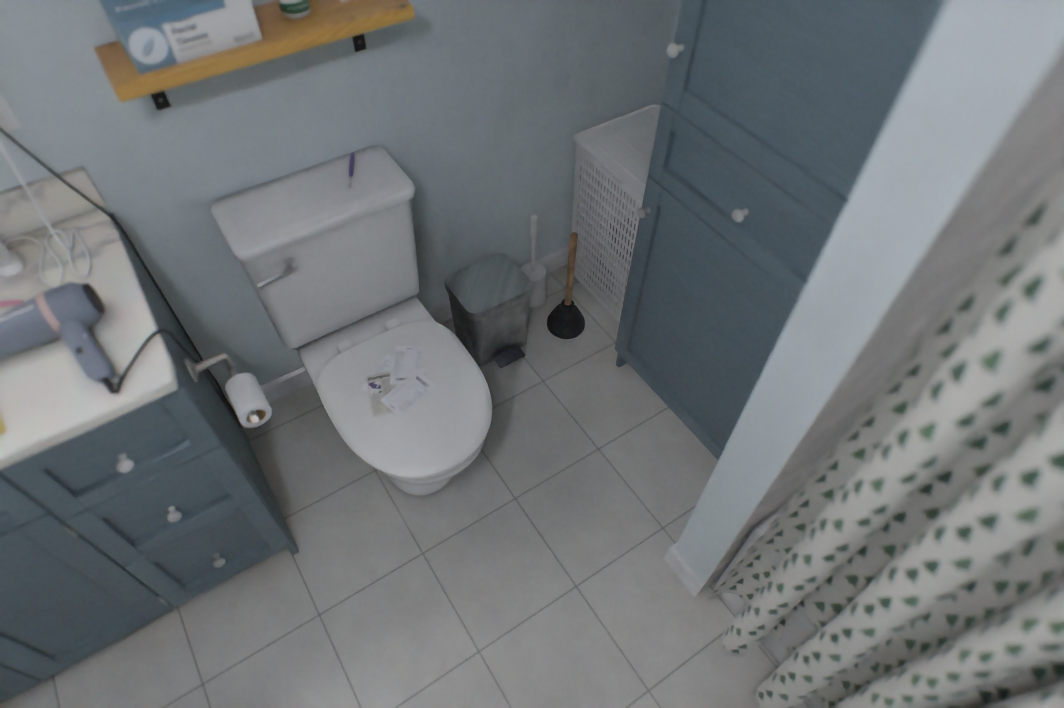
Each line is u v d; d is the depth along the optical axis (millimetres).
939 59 685
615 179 1934
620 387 2197
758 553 1489
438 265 2165
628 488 1974
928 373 957
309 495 1952
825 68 1109
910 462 884
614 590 1790
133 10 1138
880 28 1003
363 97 1610
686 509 1935
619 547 1864
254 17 1220
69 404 1119
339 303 1755
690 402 1931
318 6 1335
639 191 1904
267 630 1720
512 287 2060
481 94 1798
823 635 1212
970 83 670
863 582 1261
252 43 1244
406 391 1651
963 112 688
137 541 1418
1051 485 730
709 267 1592
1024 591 951
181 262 1639
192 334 1806
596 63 1951
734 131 1323
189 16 1156
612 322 2369
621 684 1649
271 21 1296
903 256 819
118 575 1441
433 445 1562
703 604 1770
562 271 2522
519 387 2194
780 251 1381
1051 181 666
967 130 692
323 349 1795
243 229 1504
